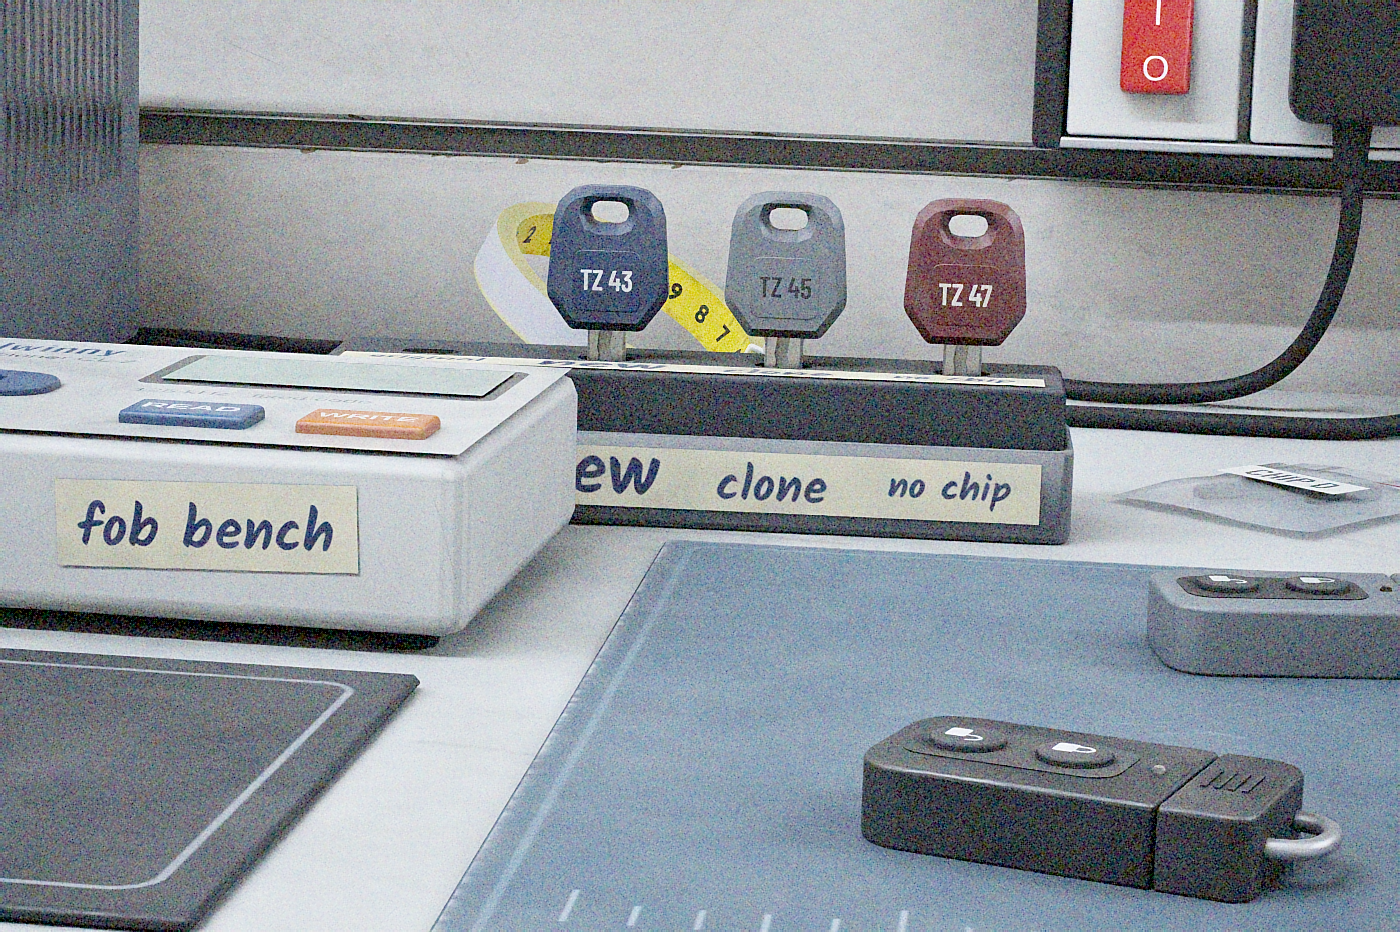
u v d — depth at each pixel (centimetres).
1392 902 50.9
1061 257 102.8
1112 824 51.2
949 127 102.5
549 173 104.2
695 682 63.1
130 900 48.9
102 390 70.5
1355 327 102.1
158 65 105.0
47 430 65.6
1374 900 51.0
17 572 65.9
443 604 64.8
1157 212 102.2
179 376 72.4
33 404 68.5
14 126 86.1
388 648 65.9
